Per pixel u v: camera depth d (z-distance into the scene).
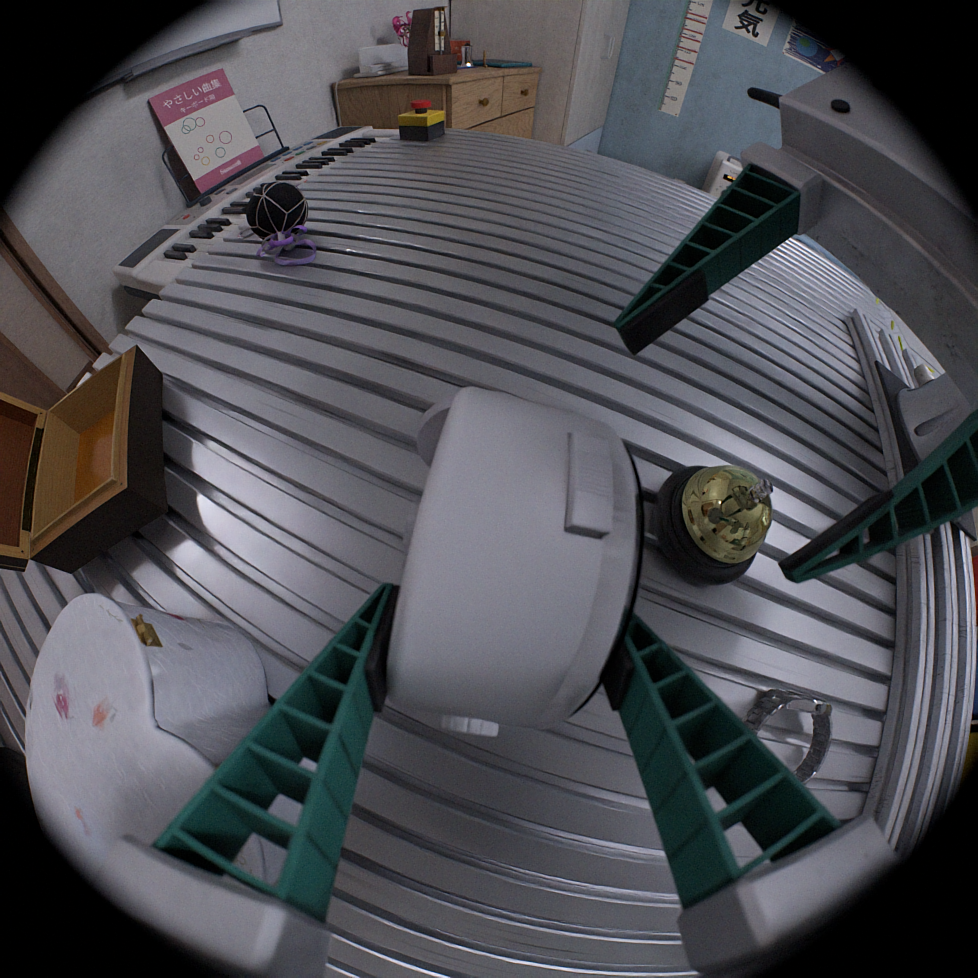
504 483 0.071
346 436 0.247
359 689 0.064
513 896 0.133
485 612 0.066
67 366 1.102
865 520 0.056
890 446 0.263
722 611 0.207
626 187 0.465
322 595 0.203
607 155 1.690
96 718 0.079
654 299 0.093
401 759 0.168
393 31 0.662
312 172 0.616
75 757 0.069
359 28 0.571
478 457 0.073
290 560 0.210
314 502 0.239
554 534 0.069
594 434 0.088
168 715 0.097
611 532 0.071
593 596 0.068
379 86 0.658
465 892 0.134
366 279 0.321
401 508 0.227
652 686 0.062
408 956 0.114
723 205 0.081
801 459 0.260
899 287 0.063
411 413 0.257
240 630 0.193
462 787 0.163
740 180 0.077
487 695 0.072
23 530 0.149
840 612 0.204
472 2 0.681
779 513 0.238
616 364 0.286
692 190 0.508
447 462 0.071
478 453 0.074
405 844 0.146
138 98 0.292
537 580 0.067
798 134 0.058
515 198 0.411
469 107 0.746
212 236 0.502
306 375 0.269
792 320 0.348
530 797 0.161
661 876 0.135
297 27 0.440
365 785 0.160
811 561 0.063
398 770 0.165
